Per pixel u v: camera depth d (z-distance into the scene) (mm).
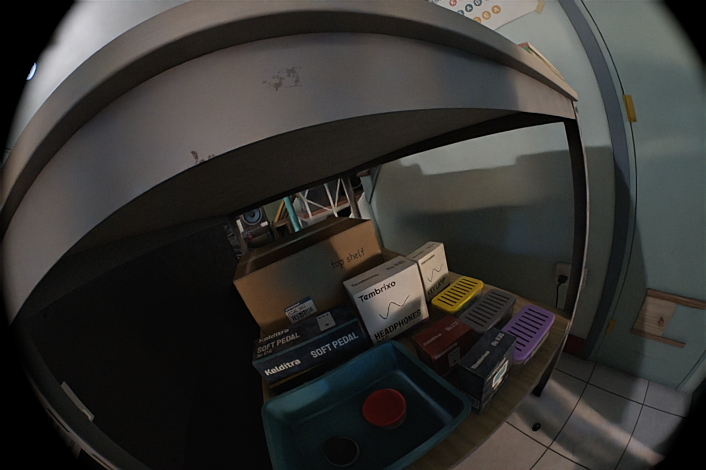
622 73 149
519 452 295
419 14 52
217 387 450
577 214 307
